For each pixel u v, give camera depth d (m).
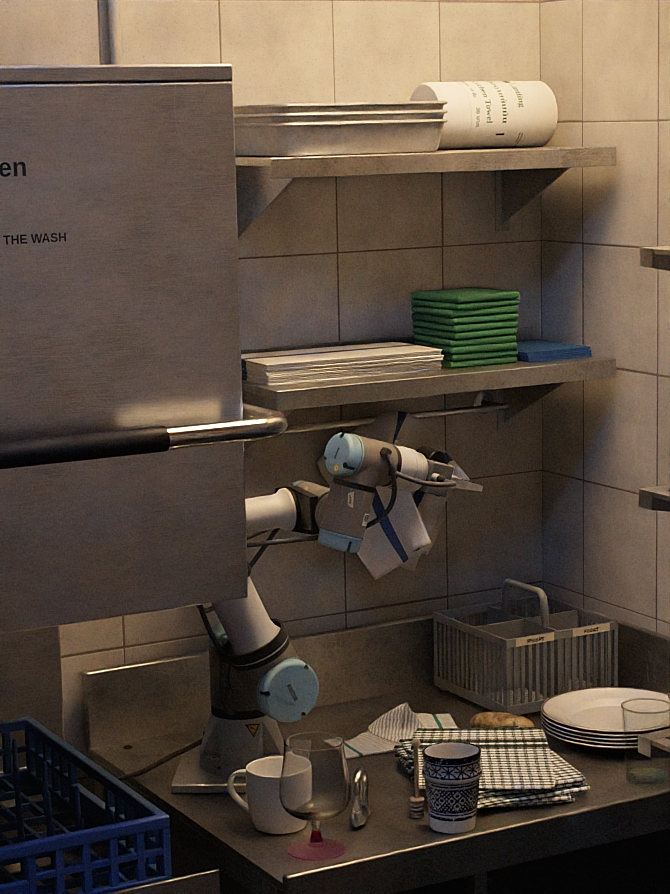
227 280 2.338
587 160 3.145
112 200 2.255
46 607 2.281
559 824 2.707
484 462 3.417
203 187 2.307
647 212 3.150
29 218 2.210
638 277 3.187
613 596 3.331
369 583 3.337
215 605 2.751
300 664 2.773
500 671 3.168
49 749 2.843
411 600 3.382
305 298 3.207
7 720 2.897
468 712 3.223
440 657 3.327
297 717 2.781
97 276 2.258
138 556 2.329
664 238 3.119
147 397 2.308
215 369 2.346
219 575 2.384
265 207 3.034
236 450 2.373
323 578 3.292
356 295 3.252
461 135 3.179
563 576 3.454
